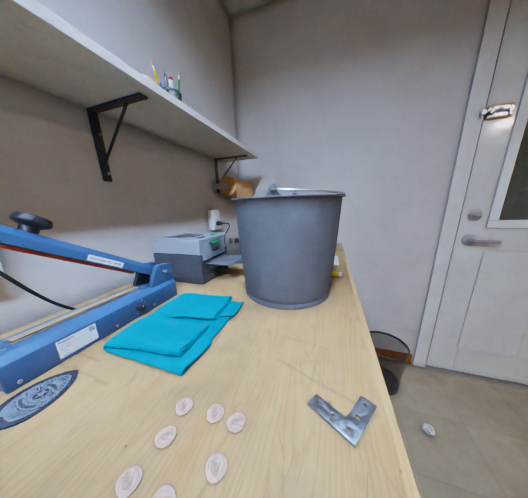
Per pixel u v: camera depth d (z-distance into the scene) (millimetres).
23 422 233
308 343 350
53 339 312
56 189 486
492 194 1019
